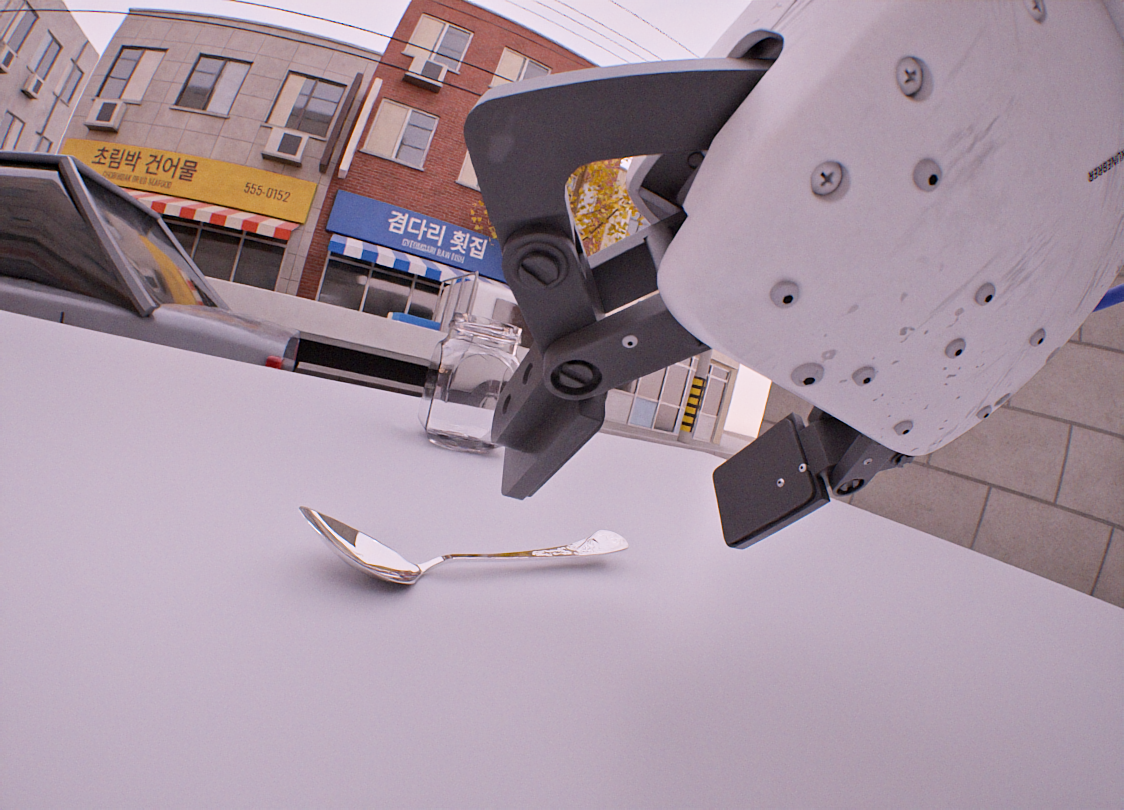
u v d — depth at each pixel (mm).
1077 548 452
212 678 68
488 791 65
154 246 1788
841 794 64
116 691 50
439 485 256
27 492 86
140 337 1245
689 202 55
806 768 76
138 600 78
